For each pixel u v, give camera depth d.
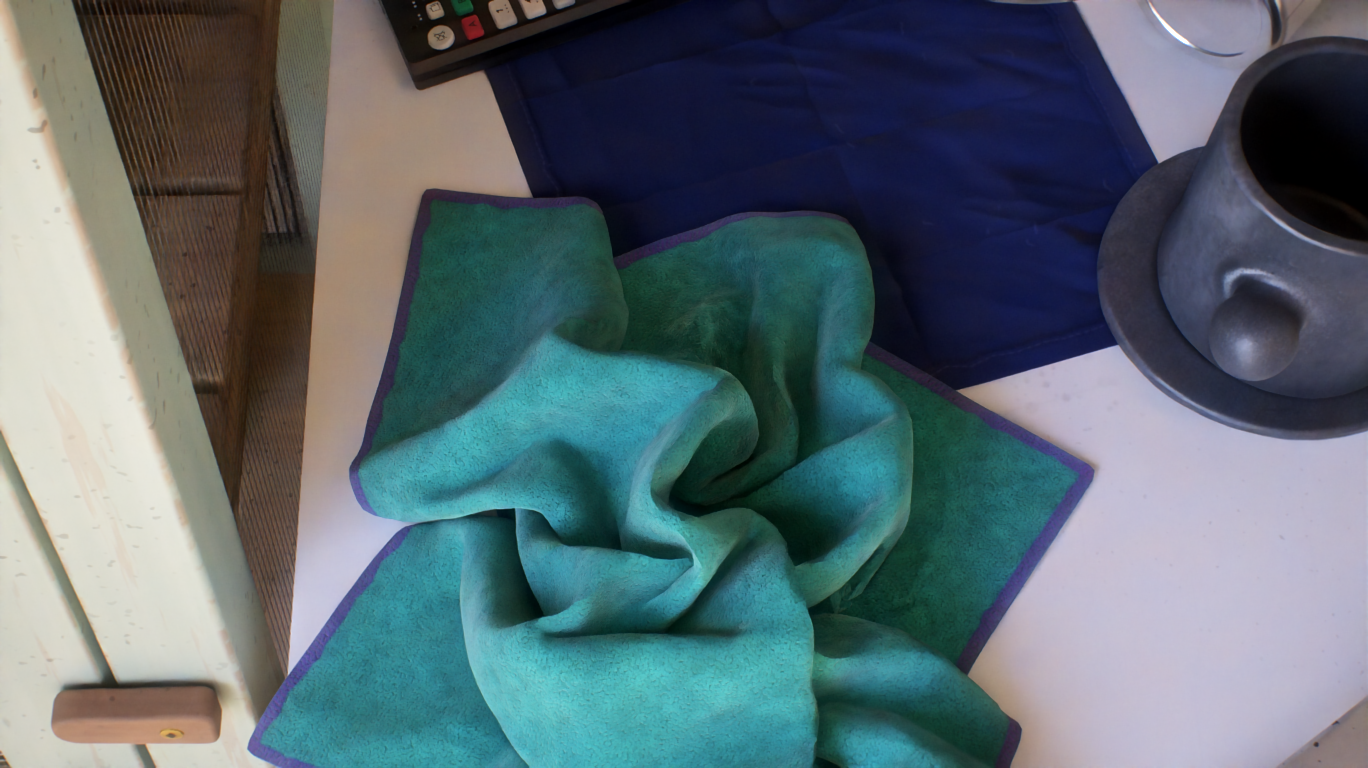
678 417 0.712
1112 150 0.819
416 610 0.728
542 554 0.698
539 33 0.825
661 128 0.822
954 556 0.740
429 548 0.733
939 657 0.703
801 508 0.724
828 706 0.698
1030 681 0.722
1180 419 0.768
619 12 0.832
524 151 0.817
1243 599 0.736
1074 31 0.845
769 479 0.733
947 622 0.728
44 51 0.508
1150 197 0.800
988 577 0.736
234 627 0.741
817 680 0.688
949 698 0.703
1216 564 0.742
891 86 0.832
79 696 0.750
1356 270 0.703
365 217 0.804
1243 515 0.750
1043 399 0.771
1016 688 0.721
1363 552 0.744
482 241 0.795
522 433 0.724
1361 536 0.747
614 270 0.776
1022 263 0.795
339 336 0.780
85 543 0.674
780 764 0.677
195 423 0.678
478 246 0.794
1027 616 0.733
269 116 0.944
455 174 0.813
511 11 0.824
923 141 0.820
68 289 0.563
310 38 1.084
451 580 0.730
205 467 0.693
